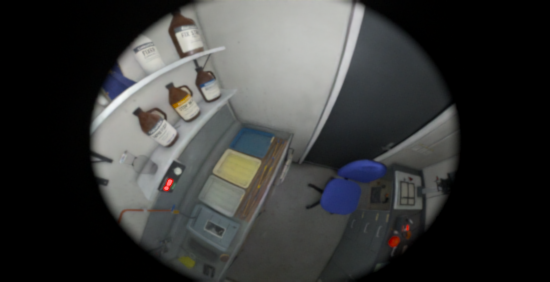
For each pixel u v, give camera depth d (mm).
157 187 281
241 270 602
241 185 733
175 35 153
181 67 348
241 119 1079
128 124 216
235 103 872
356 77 405
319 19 178
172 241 333
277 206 1325
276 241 978
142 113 222
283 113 811
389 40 146
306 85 531
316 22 195
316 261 689
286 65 451
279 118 881
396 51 168
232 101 858
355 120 672
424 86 196
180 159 568
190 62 376
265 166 882
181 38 177
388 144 694
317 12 150
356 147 934
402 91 309
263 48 381
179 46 206
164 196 433
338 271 373
